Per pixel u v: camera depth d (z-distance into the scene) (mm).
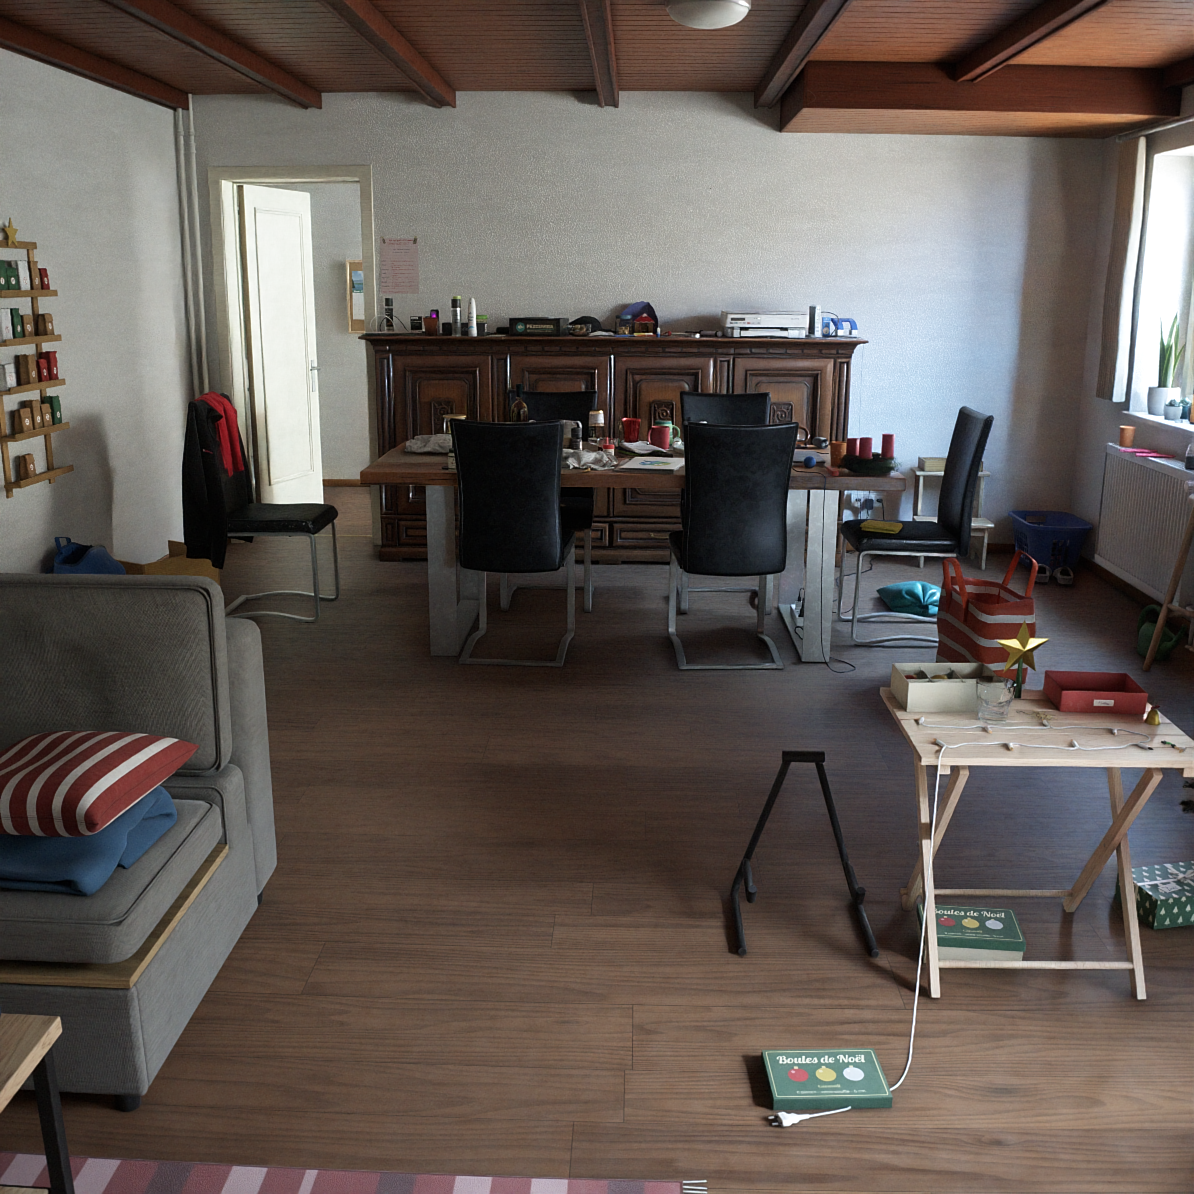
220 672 2559
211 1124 2158
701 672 4751
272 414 7301
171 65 5553
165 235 6380
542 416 5822
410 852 3229
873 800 3573
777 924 2874
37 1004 2089
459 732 4100
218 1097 2233
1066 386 6678
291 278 7380
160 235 6312
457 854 3221
